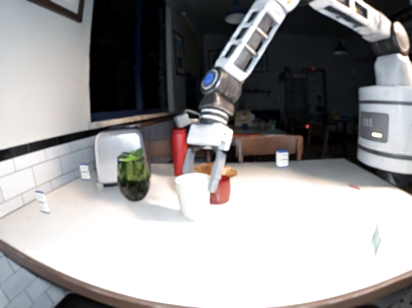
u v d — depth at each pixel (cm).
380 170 58.3
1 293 29.4
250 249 31.8
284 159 75.8
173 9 241.3
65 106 74.4
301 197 49.5
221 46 549.0
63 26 66.2
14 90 47.0
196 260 30.0
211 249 32.8
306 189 54.0
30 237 30.4
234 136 163.8
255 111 520.0
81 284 22.0
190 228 40.0
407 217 28.1
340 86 517.9
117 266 27.4
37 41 53.8
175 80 257.4
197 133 45.3
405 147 40.2
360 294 16.5
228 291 22.7
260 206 47.6
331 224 34.8
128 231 38.4
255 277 24.9
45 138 63.0
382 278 17.2
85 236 34.9
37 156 58.5
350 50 470.4
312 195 49.6
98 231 37.3
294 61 527.9
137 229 39.4
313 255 27.2
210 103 43.9
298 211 42.6
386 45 45.0
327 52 507.1
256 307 19.4
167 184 66.2
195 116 365.3
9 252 25.0
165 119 189.1
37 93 57.9
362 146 57.0
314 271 23.6
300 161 82.7
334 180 57.4
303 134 503.5
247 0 336.3
